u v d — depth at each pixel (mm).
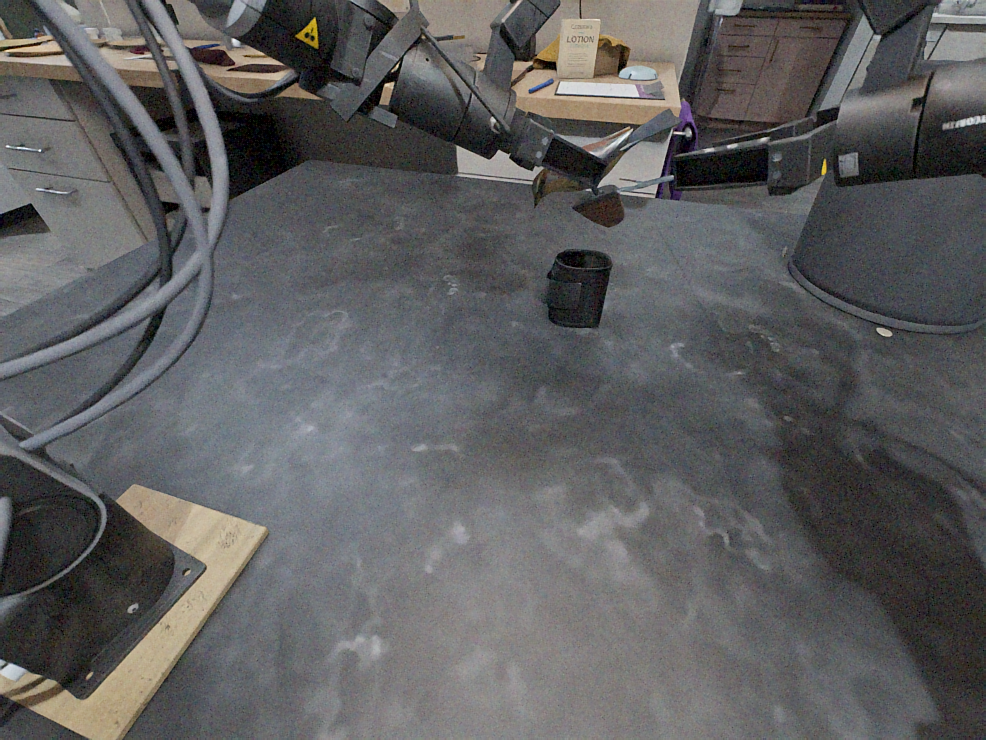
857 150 251
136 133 1531
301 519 365
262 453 415
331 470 401
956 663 291
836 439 432
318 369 504
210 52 1219
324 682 281
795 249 674
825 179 603
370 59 298
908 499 382
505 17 309
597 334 557
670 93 978
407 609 313
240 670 285
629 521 365
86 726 257
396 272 670
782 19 3535
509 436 432
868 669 288
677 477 398
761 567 337
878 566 338
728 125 4147
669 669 287
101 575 263
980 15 3440
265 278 655
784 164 241
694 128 1061
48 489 213
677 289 639
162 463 406
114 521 271
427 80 314
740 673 286
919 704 274
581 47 1068
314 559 340
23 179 1672
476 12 1406
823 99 3679
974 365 516
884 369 510
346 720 266
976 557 344
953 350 537
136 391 209
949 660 292
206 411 454
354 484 390
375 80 305
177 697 274
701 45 4146
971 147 221
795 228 798
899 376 501
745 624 307
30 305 597
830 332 563
